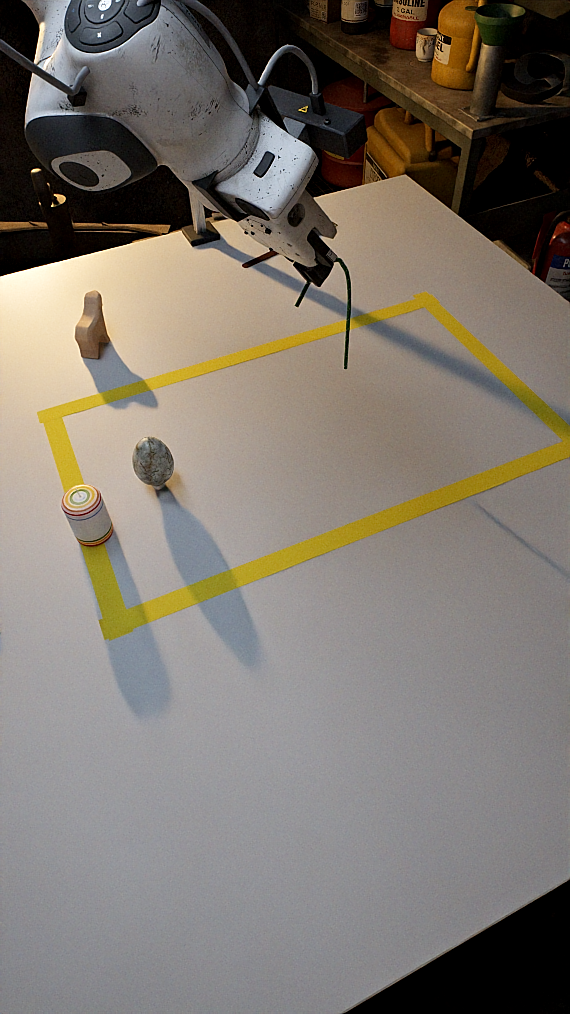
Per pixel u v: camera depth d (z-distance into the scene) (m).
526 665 0.715
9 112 2.704
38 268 1.243
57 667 0.729
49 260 2.808
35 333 1.115
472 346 1.060
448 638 0.738
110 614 0.769
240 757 0.662
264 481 0.892
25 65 0.422
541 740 0.664
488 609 0.759
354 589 0.781
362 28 2.027
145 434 0.955
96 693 0.709
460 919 0.570
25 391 1.022
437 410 0.970
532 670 0.711
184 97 0.480
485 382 1.005
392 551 0.814
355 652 0.730
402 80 1.792
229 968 0.553
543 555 0.804
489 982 1.203
